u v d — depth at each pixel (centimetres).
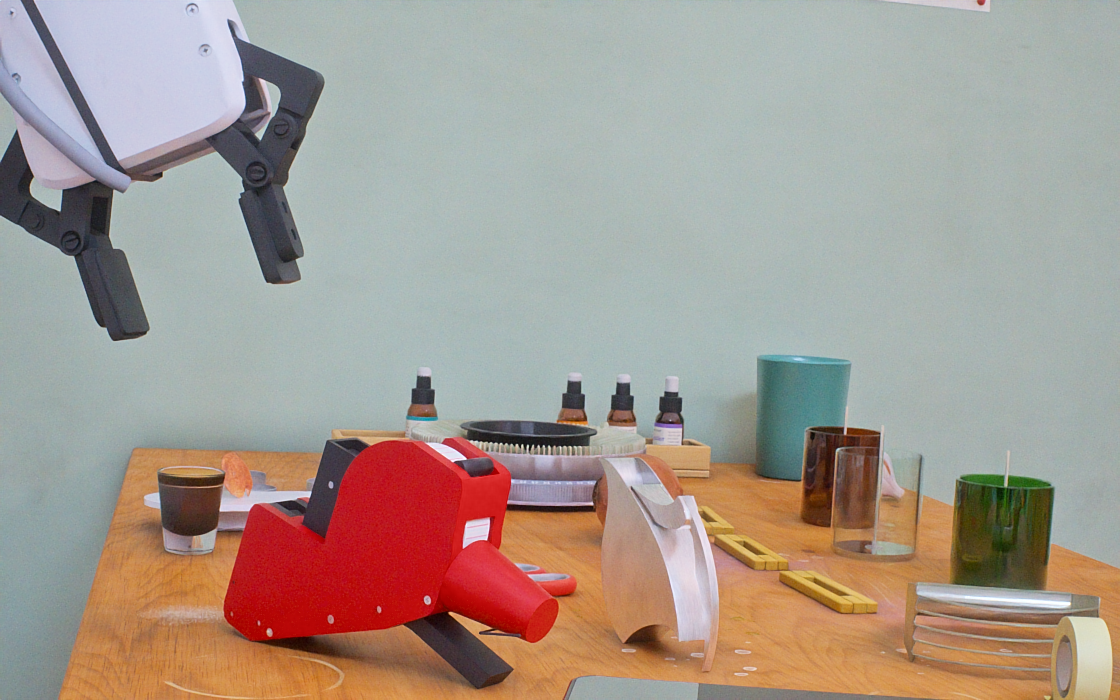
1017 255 207.5
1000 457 209.2
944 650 108.4
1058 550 149.0
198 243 187.7
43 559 187.0
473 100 192.5
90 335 186.1
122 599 111.0
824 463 155.7
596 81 195.2
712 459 201.7
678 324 199.5
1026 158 206.7
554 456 157.2
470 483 93.0
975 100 204.8
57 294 185.1
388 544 95.5
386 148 191.0
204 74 70.4
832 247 202.6
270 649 100.1
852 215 202.8
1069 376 210.3
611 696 74.0
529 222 195.0
